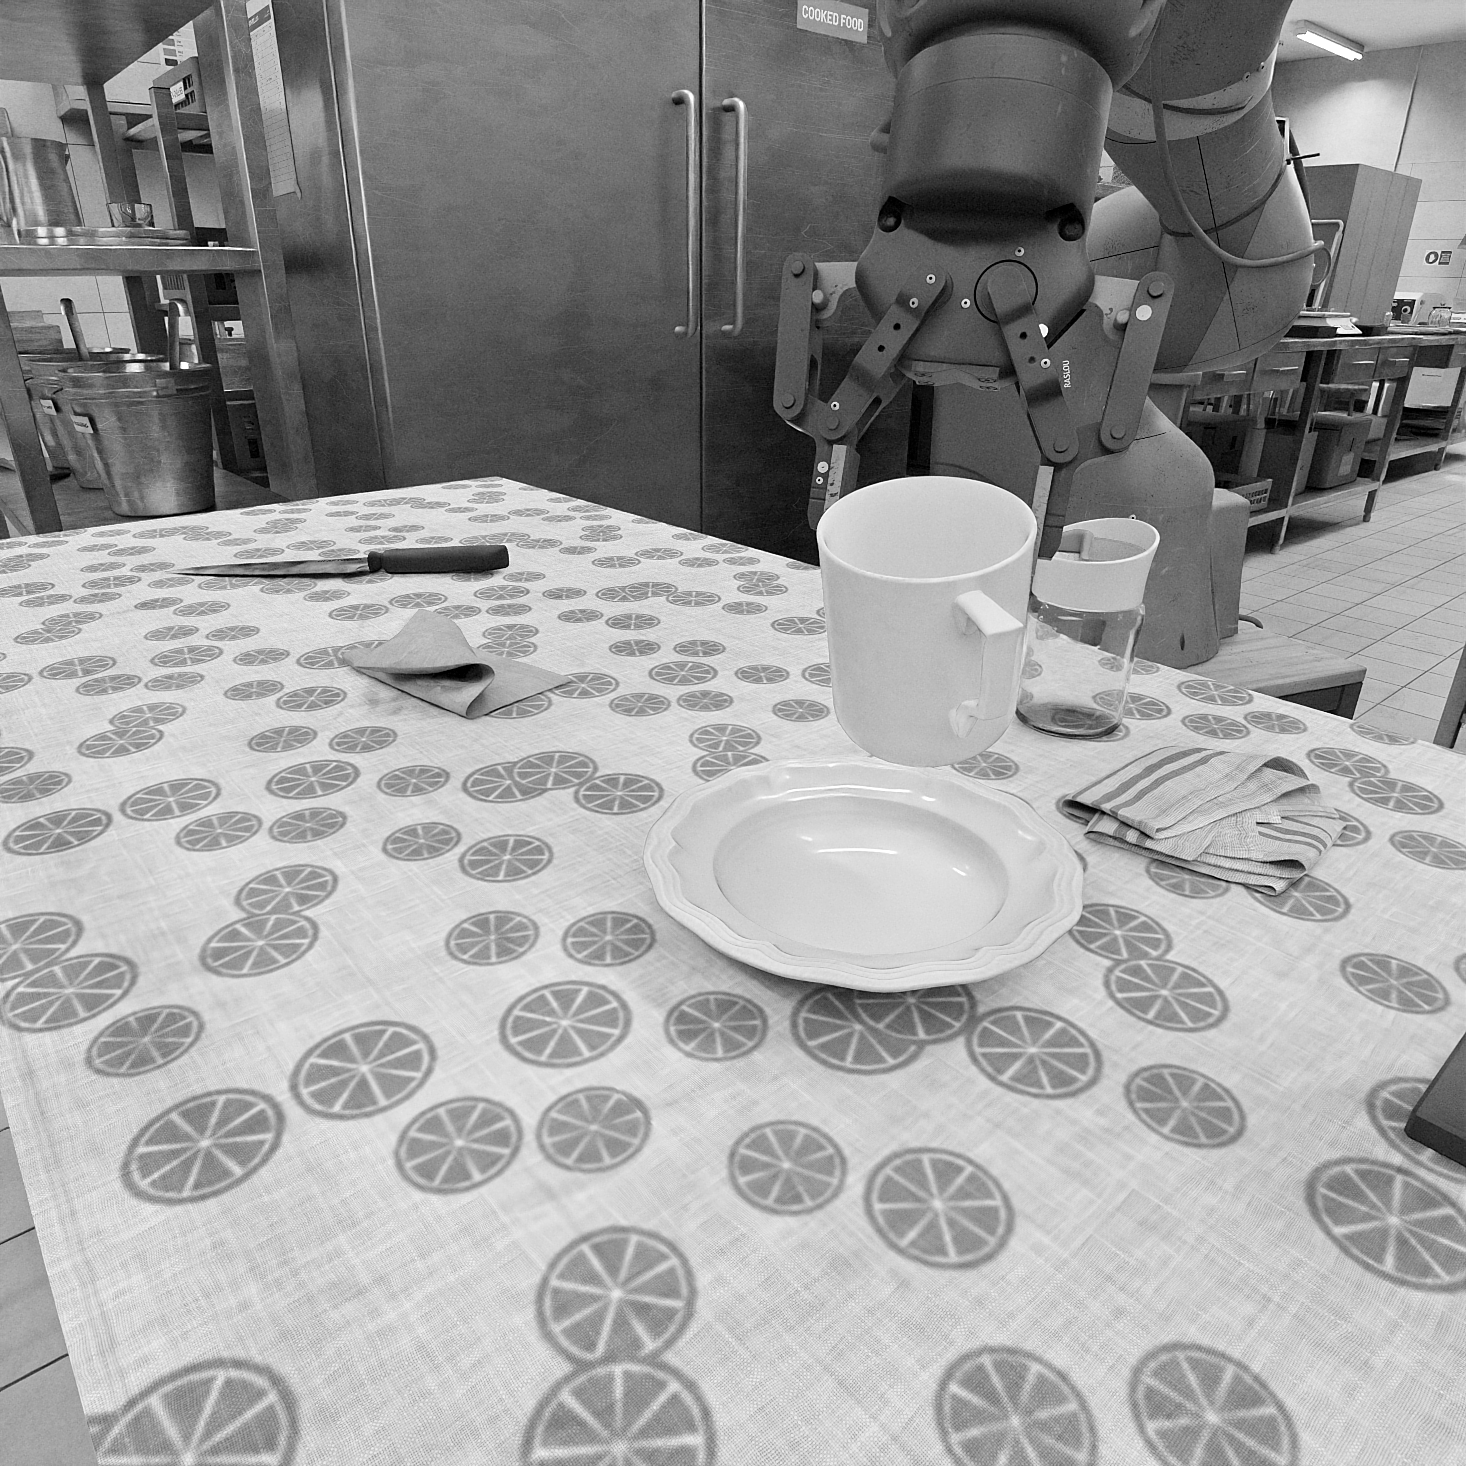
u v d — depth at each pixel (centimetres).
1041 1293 26.9
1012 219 33.9
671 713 63.4
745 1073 34.5
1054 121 31.6
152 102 212.6
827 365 224.0
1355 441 452.2
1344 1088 33.9
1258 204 79.7
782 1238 28.5
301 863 46.6
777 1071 34.6
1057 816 51.6
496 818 50.8
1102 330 34.7
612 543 104.8
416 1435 23.3
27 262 142.3
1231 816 49.3
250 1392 24.2
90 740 58.9
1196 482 96.4
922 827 46.5
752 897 43.0
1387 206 659.0
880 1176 30.5
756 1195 29.8
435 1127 32.1
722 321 201.5
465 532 109.0
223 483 207.3
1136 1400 24.2
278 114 166.8
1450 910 43.9
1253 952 41.0
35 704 63.8
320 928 42.0
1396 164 845.6
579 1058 35.1
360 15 142.4
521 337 174.9
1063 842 42.1
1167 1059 35.3
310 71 153.5
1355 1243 28.3
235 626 78.7
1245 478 408.2
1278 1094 33.7
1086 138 32.4
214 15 177.9
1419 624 332.0
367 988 38.4
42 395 194.2
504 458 180.4
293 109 162.0
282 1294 26.6
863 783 48.4
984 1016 37.3
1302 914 43.6
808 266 36.2
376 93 147.2
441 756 57.4
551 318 177.4
